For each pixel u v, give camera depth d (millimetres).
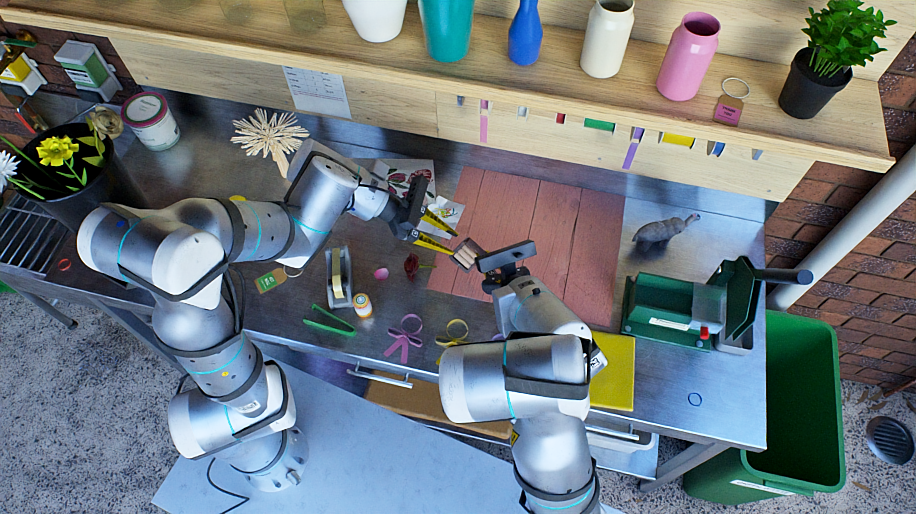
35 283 1955
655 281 1394
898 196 1292
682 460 1665
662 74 1078
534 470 771
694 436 1327
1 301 2454
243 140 1510
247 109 1688
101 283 1491
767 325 1812
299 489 1357
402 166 1469
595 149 1489
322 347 1409
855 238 1446
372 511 1335
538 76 1130
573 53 1162
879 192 1323
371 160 1478
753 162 1398
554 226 1577
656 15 1130
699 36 977
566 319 1026
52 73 1779
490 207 1606
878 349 2042
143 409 2232
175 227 772
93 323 2406
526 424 774
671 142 1285
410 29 1196
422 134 1595
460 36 1092
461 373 738
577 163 1561
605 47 1060
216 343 868
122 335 2381
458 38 1094
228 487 1358
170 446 2165
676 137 1270
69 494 2076
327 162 1132
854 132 1066
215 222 890
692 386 1363
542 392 709
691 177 1493
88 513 2046
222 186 1642
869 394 2266
